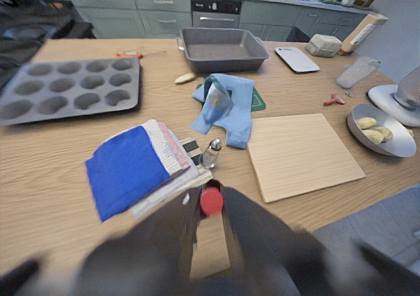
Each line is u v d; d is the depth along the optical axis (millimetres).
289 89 464
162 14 1125
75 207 218
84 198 226
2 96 274
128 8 1037
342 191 293
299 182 273
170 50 498
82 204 222
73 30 680
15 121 249
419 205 1251
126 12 1056
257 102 404
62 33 643
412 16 1300
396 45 1438
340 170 300
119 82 367
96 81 351
